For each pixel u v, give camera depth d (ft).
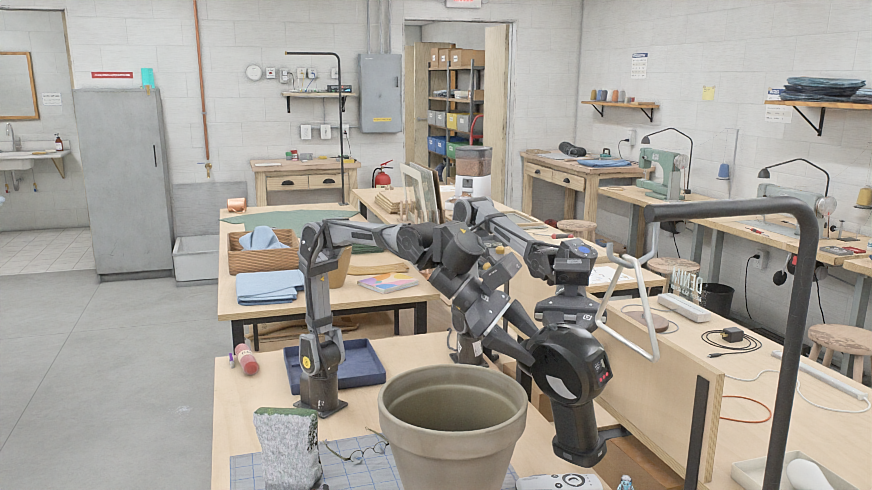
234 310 7.277
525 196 20.682
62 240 21.513
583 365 3.316
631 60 17.925
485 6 19.249
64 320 14.442
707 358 5.733
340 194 19.368
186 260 16.608
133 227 16.865
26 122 22.135
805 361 5.675
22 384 11.433
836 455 4.262
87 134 16.034
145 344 13.152
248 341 13.309
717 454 4.271
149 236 17.032
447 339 6.077
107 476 8.802
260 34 17.661
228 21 17.355
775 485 2.477
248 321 7.411
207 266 16.802
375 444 4.255
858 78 11.554
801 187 12.877
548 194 21.365
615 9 18.473
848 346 8.970
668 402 4.232
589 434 3.575
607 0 18.820
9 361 12.356
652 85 17.125
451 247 3.547
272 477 3.824
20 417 10.325
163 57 17.117
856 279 10.854
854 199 11.798
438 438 3.194
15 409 10.573
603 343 4.944
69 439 9.700
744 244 14.431
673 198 14.765
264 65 17.882
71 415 10.388
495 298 3.712
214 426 4.604
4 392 11.142
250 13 17.462
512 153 20.642
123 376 11.744
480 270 7.545
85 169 16.211
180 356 12.589
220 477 4.018
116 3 16.509
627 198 15.448
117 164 16.393
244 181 18.461
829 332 9.463
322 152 18.914
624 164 17.109
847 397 5.036
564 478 3.863
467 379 3.934
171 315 14.755
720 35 14.667
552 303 4.147
